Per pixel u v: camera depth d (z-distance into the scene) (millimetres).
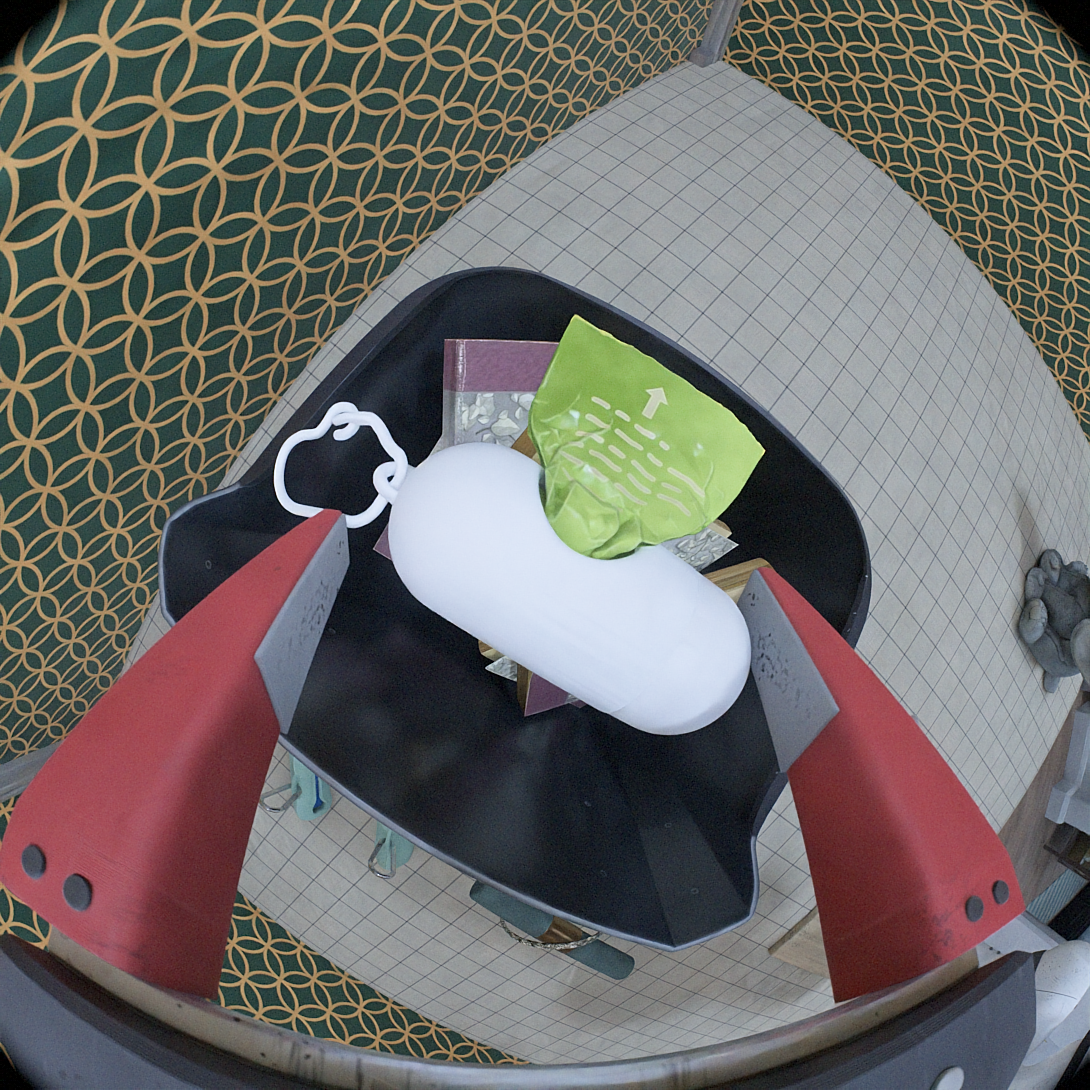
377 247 406
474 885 361
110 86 77
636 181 459
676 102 456
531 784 282
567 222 459
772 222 460
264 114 186
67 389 207
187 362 307
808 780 77
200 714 51
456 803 223
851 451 464
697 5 325
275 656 69
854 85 349
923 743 66
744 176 459
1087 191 170
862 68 311
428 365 327
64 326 175
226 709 55
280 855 468
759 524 389
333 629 299
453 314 304
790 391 463
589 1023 474
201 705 52
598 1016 474
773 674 95
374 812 184
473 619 91
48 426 207
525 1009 473
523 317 325
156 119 125
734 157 458
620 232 460
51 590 286
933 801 55
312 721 209
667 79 455
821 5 245
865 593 269
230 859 51
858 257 460
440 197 415
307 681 233
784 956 459
